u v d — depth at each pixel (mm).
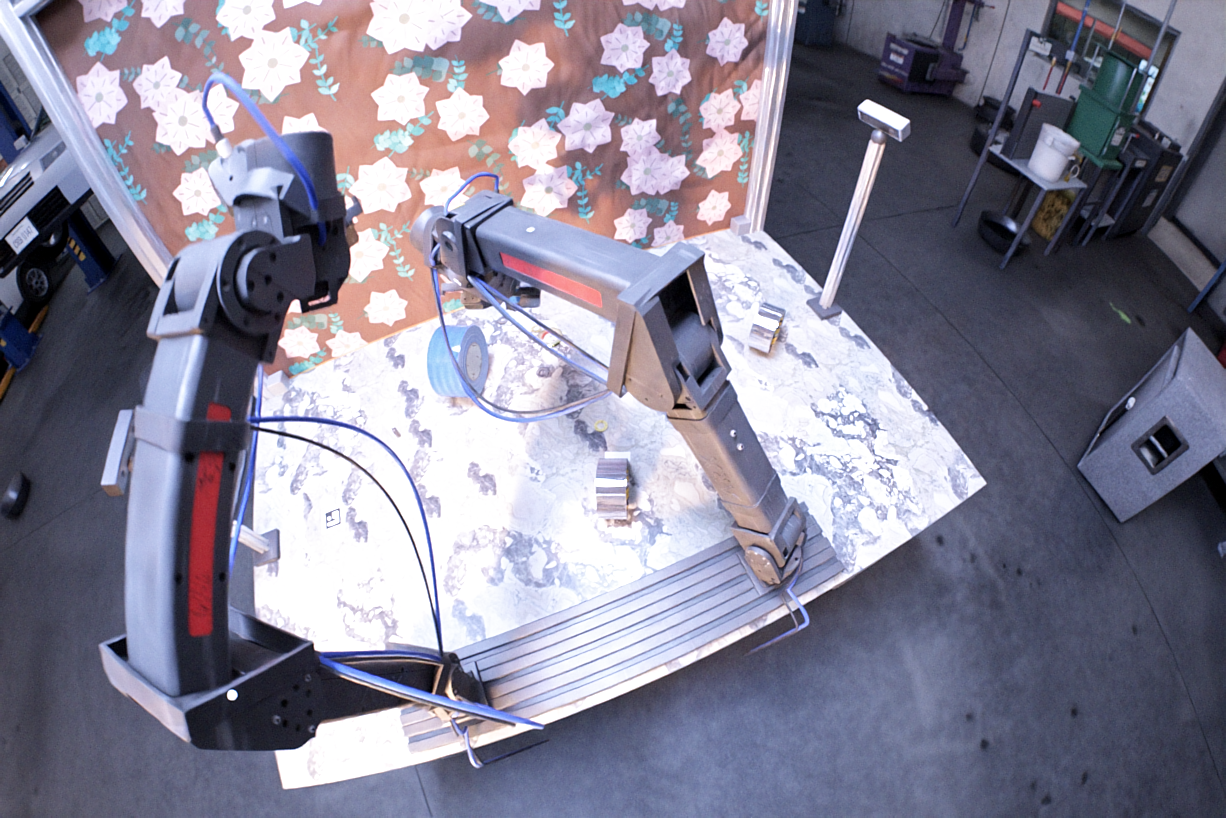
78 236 2410
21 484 1367
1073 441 1579
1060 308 2072
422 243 481
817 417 798
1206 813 528
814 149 3001
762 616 600
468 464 761
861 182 695
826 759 1046
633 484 736
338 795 954
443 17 515
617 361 372
